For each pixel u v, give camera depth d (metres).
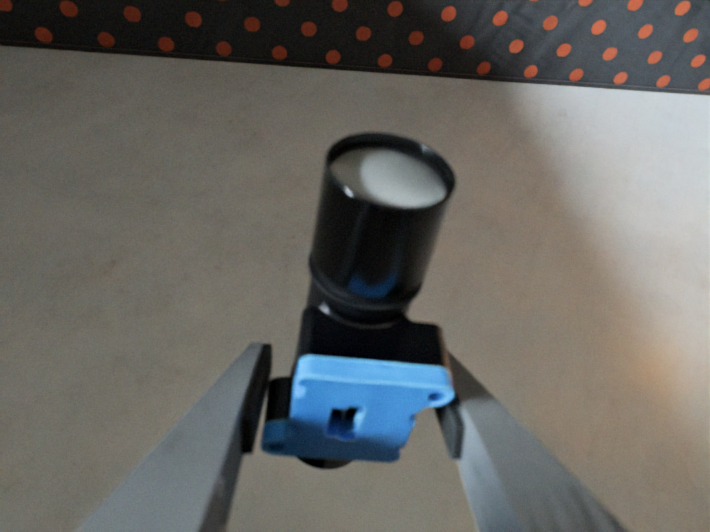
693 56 0.755
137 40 0.651
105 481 0.341
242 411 0.100
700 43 0.742
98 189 0.506
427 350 0.104
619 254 0.547
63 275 0.438
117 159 0.536
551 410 0.418
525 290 0.497
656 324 0.491
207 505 0.072
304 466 0.364
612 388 0.439
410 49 0.699
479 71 0.733
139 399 0.378
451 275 0.496
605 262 0.536
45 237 0.460
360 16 0.661
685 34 0.729
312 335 0.102
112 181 0.515
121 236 0.473
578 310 0.490
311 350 0.099
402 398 0.100
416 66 0.717
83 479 0.340
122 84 0.620
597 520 0.073
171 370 0.396
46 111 0.570
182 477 0.077
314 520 0.342
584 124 0.703
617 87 0.777
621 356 0.462
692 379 0.456
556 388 0.432
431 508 0.357
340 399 0.100
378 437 0.109
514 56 0.723
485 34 0.696
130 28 0.640
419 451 0.382
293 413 0.102
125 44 0.653
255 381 0.112
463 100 0.700
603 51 0.733
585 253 0.541
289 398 0.115
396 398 0.100
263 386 0.114
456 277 0.495
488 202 0.572
